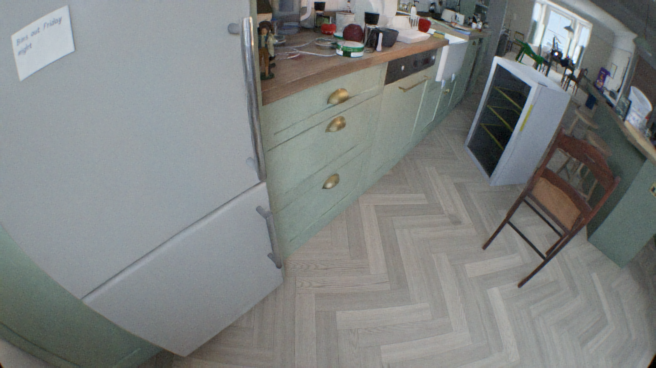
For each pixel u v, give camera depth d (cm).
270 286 100.1
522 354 76.5
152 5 26.0
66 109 22.5
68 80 21.1
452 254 126.0
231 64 42.5
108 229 35.8
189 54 35.3
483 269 117.6
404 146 162.6
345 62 73.2
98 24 21.0
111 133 30.5
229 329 92.2
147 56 29.8
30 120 17.6
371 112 105.2
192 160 46.0
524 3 602.2
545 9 592.0
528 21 629.7
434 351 86.8
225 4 34.9
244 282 82.7
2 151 14.0
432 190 163.3
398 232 137.4
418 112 152.6
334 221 141.8
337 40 81.9
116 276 41.1
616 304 74.9
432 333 93.6
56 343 29.9
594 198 137.1
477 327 93.0
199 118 43.0
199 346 79.8
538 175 89.8
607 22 332.9
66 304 33.2
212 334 83.1
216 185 53.9
